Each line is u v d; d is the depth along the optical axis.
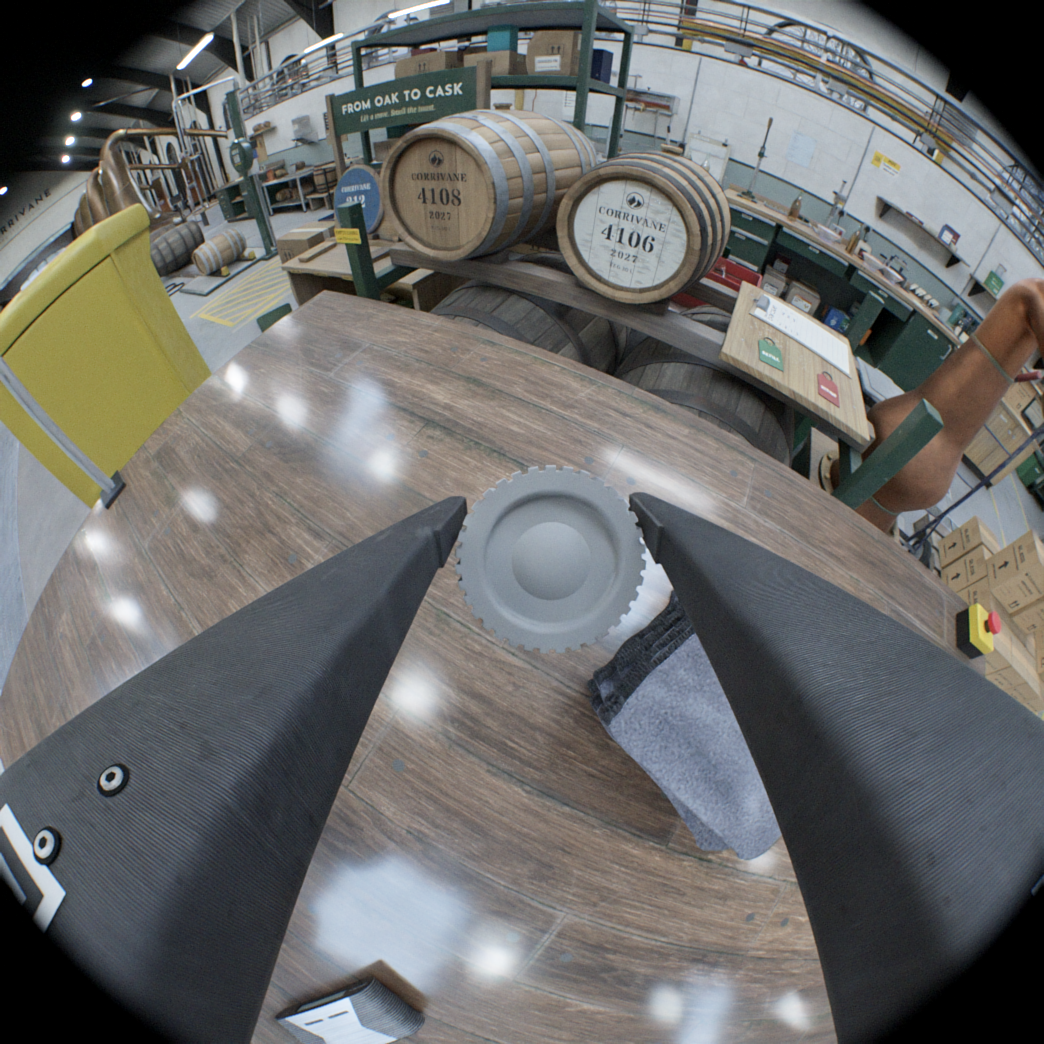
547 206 0.713
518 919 0.227
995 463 1.607
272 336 0.609
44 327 0.431
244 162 1.796
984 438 1.596
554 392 0.526
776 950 0.179
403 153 0.574
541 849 0.265
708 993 0.161
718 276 1.165
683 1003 0.158
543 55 0.623
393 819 0.270
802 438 1.512
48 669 0.258
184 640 0.328
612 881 0.247
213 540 0.392
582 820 0.279
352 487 0.437
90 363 0.672
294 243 1.615
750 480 0.469
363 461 0.456
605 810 0.283
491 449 0.470
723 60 1.089
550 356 0.568
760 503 0.451
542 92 1.976
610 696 0.265
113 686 0.280
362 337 0.591
